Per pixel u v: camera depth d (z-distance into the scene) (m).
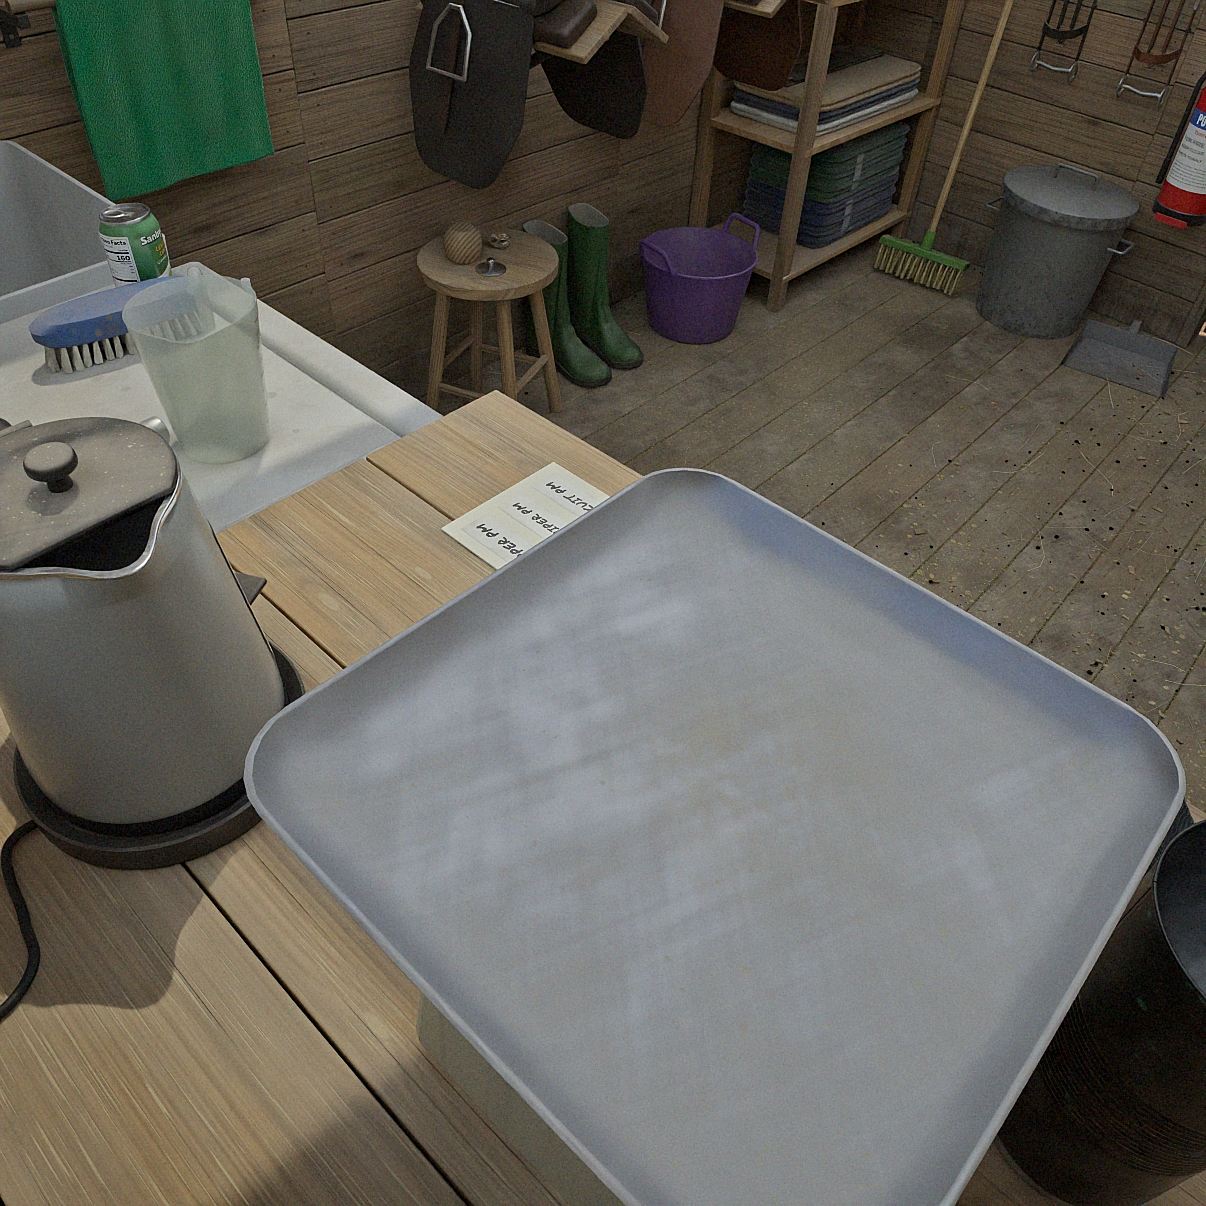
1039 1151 0.428
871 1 3.034
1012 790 0.328
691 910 0.291
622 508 0.407
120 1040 0.478
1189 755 1.761
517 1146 0.436
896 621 0.377
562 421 2.455
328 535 0.765
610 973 0.276
